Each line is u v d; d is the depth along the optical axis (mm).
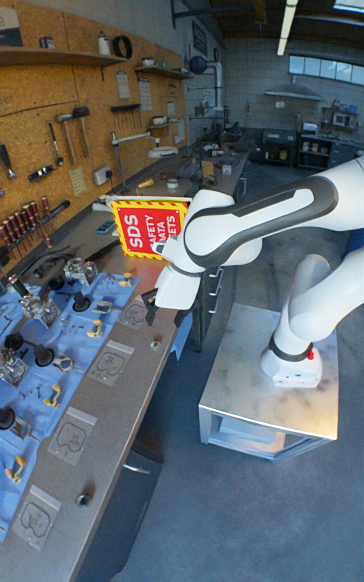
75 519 335
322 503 859
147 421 1309
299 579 590
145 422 1305
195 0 1823
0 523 297
